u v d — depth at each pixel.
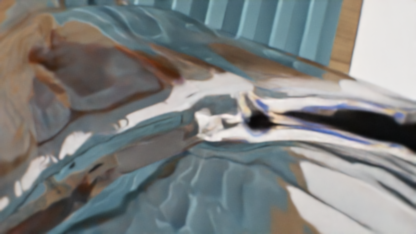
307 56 0.413
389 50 0.414
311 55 0.414
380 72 0.417
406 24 0.408
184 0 0.381
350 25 0.432
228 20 0.395
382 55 0.418
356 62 0.432
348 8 0.431
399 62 0.407
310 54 0.414
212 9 0.388
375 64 0.420
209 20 0.388
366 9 0.433
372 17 0.428
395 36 0.413
